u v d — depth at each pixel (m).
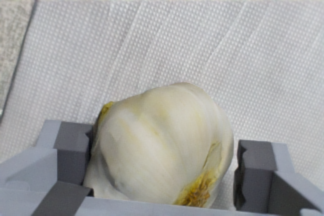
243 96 0.187
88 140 0.168
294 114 0.192
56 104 0.183
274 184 0.163
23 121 0.185
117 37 0.173
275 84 0.186
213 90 0.185
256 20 0.174
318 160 0.203
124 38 0.173
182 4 0.170
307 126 0.195
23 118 0.184
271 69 0.183
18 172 0.150
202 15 0.172
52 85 0.179
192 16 0.172
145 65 0.178
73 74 0.178
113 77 0.179
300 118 0.193
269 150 0.172
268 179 0.165
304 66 0.183
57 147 0.163
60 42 0.173
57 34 0.171
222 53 0.179
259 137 0.196
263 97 0.188
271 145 0.175
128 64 0.178
